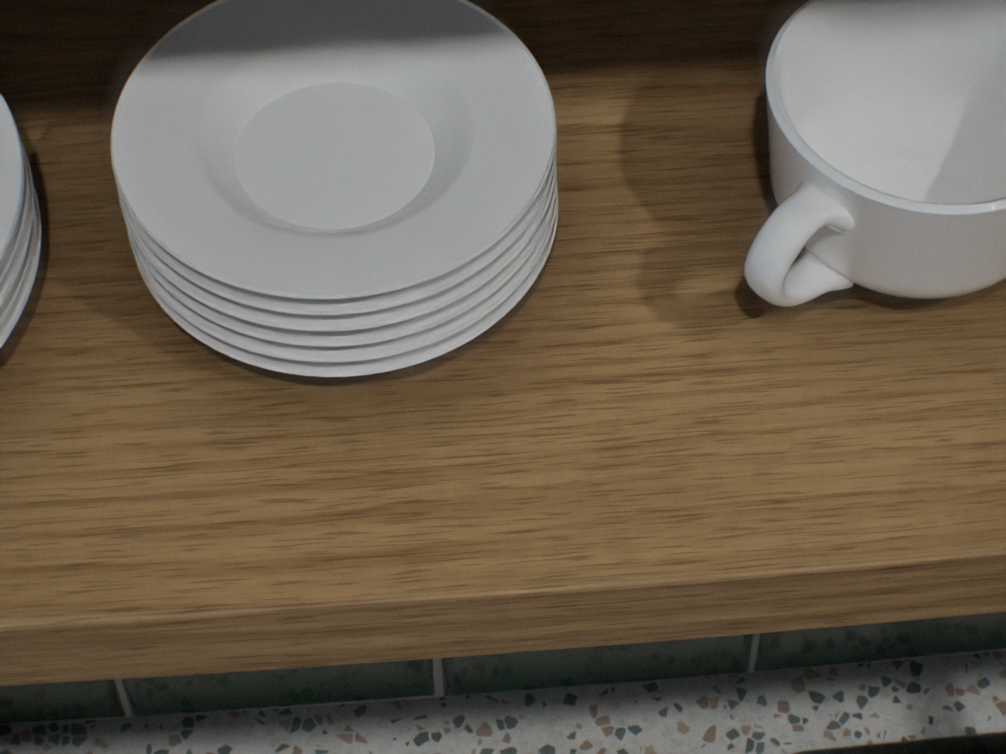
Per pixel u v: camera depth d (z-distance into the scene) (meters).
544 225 0.611
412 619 0.584
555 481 0.597
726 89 0.681
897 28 0.636
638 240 0.646
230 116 0.620
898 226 0.581
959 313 0.629
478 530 0.588
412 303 0.588
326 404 0.613
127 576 0.581
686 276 0.638
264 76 0.628
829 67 0.638
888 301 0.632
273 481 0.598
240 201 0.600
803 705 1.096
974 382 0.615
